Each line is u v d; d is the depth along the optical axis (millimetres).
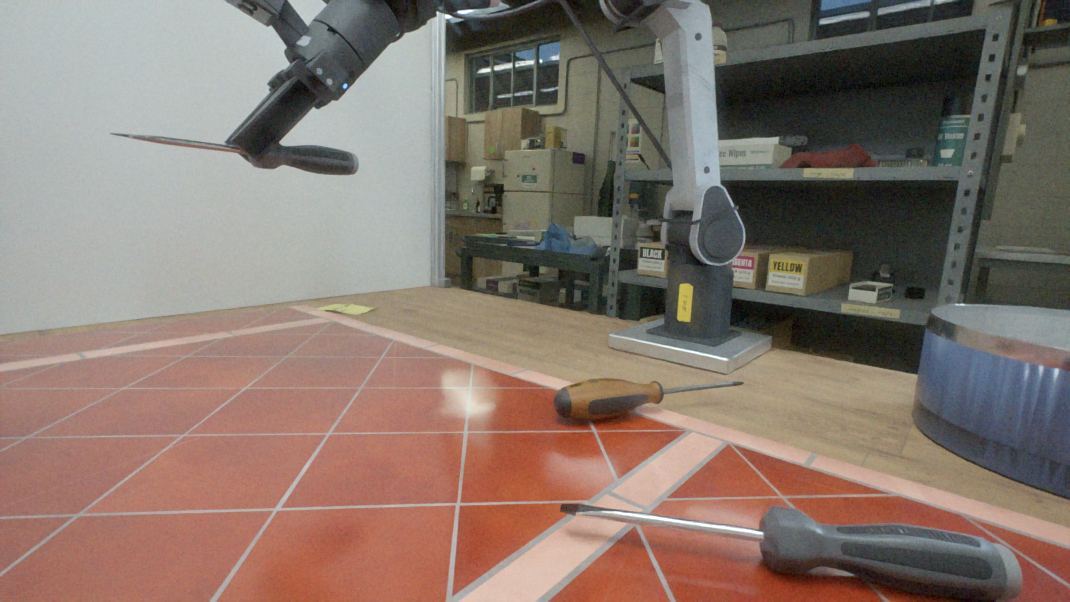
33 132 610
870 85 1621
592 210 5922
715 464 366
